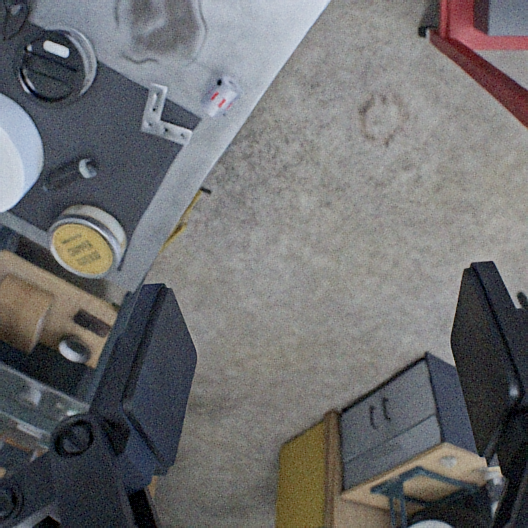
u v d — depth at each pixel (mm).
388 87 1274
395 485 1760
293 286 1817
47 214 603
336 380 2205
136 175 551
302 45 1218
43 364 1686
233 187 1545
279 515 2292
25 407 1191
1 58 459
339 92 1300
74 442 82
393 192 1505
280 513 2295
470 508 1899
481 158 1387
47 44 413
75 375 1741
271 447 2718
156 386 99
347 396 2291
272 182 1521
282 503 2332
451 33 959
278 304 1889
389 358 2068
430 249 1645
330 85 1288
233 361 2165
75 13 428
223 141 520
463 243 1613
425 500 1974
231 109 493
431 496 1939
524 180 1419
